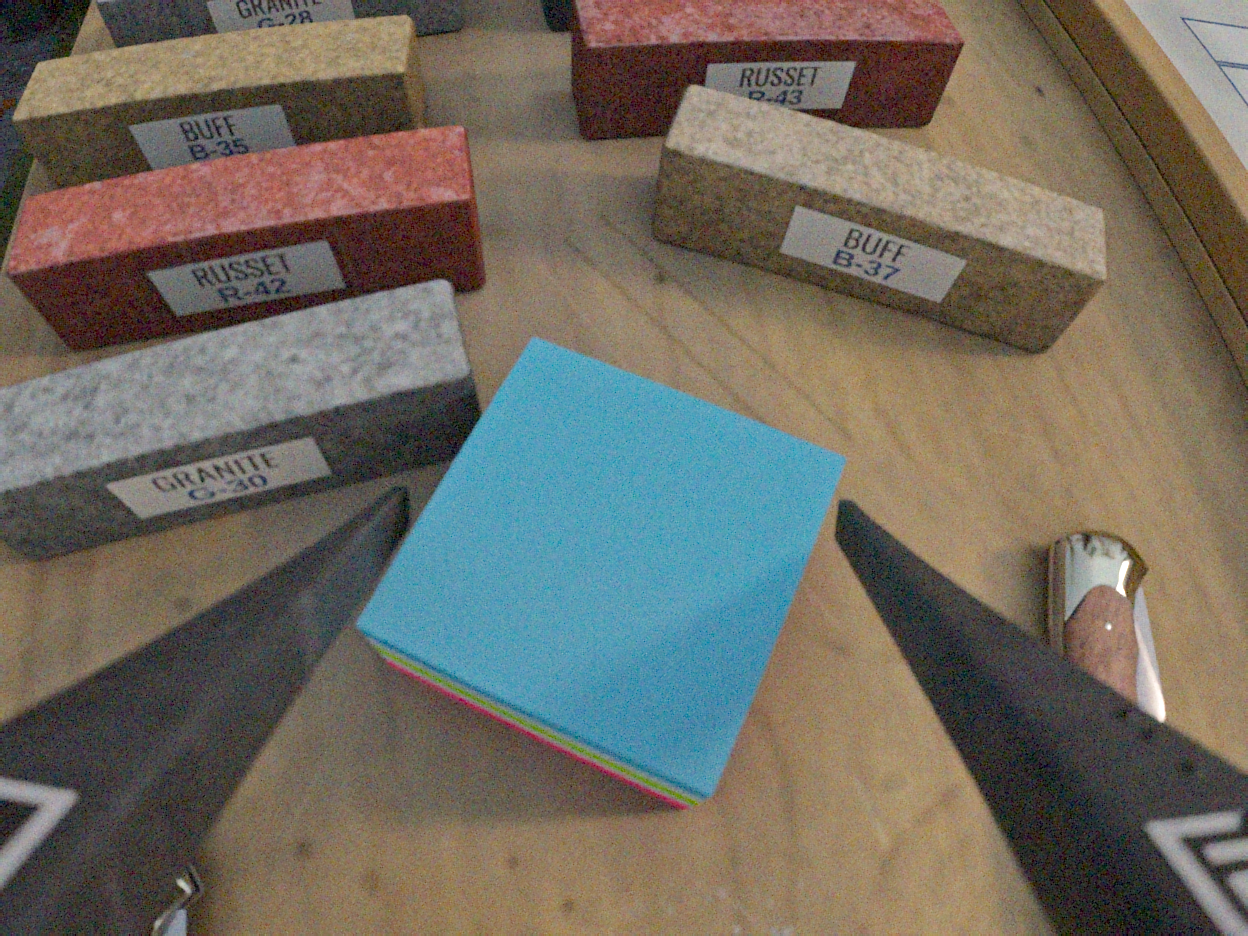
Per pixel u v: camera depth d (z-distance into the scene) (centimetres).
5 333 22.8
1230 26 32.6
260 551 20.4
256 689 10.5
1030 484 22.5
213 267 20.7
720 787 18.6
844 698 19.6
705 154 21.8
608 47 23.7
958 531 21.7
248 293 21.9
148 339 22.9
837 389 23.4
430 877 17.4
